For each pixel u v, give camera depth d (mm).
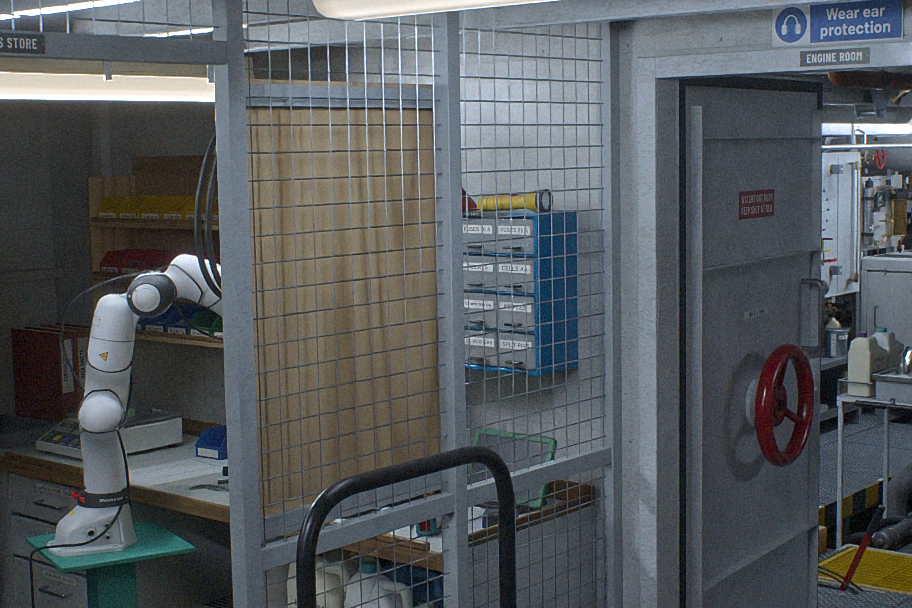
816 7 3107
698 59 3299
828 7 3089
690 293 3664
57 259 5010
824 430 8923
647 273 3443
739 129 3858
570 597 3550
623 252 3496
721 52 3262
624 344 3519
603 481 3529
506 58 3665
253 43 3647
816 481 4371
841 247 8905
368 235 2912
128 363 3637
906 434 8749
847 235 8960
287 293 2752
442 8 2254
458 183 3024
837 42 3084
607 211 3466
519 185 3680
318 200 2801
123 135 4706
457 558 3091
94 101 4698
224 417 4512
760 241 4005
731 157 3826
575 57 3343
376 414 2960
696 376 3682
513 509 2523
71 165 4906
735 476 3944
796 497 4311
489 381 3805
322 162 2803
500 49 3674
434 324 3081
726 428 3881
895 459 8070
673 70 3344
